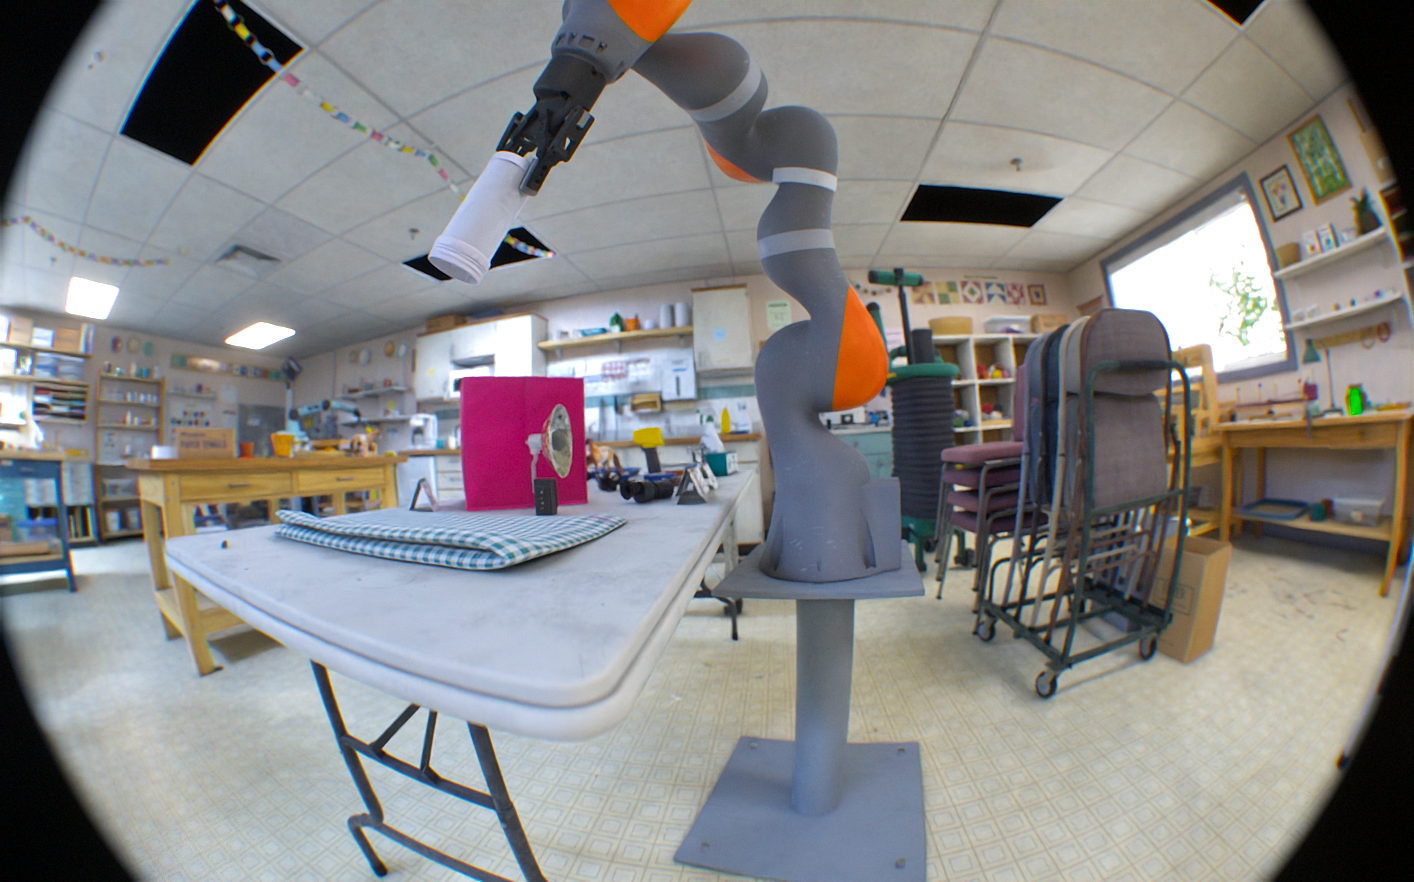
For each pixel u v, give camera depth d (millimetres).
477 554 416
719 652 1684
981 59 1189
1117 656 951
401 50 1004
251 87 776
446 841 559
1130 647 962
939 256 3390
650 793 837
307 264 2380
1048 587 1733
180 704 530
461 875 472
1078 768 578
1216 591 705
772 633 1839
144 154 613
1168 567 896
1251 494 1291
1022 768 671
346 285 2935
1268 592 698
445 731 999
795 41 1276
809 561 692
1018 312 3520
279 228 1815
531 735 187
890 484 718
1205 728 420
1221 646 655
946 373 2356
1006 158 1859
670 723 1170
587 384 4069
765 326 3869
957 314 3617
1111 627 1147
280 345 4005
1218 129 869
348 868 367
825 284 707
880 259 3535
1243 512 1127
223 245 1676
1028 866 379
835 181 691
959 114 1584
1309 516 649
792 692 1313
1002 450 1551
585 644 243
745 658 1612
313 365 4756
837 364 716
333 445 2603
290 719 786
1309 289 688
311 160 1389
